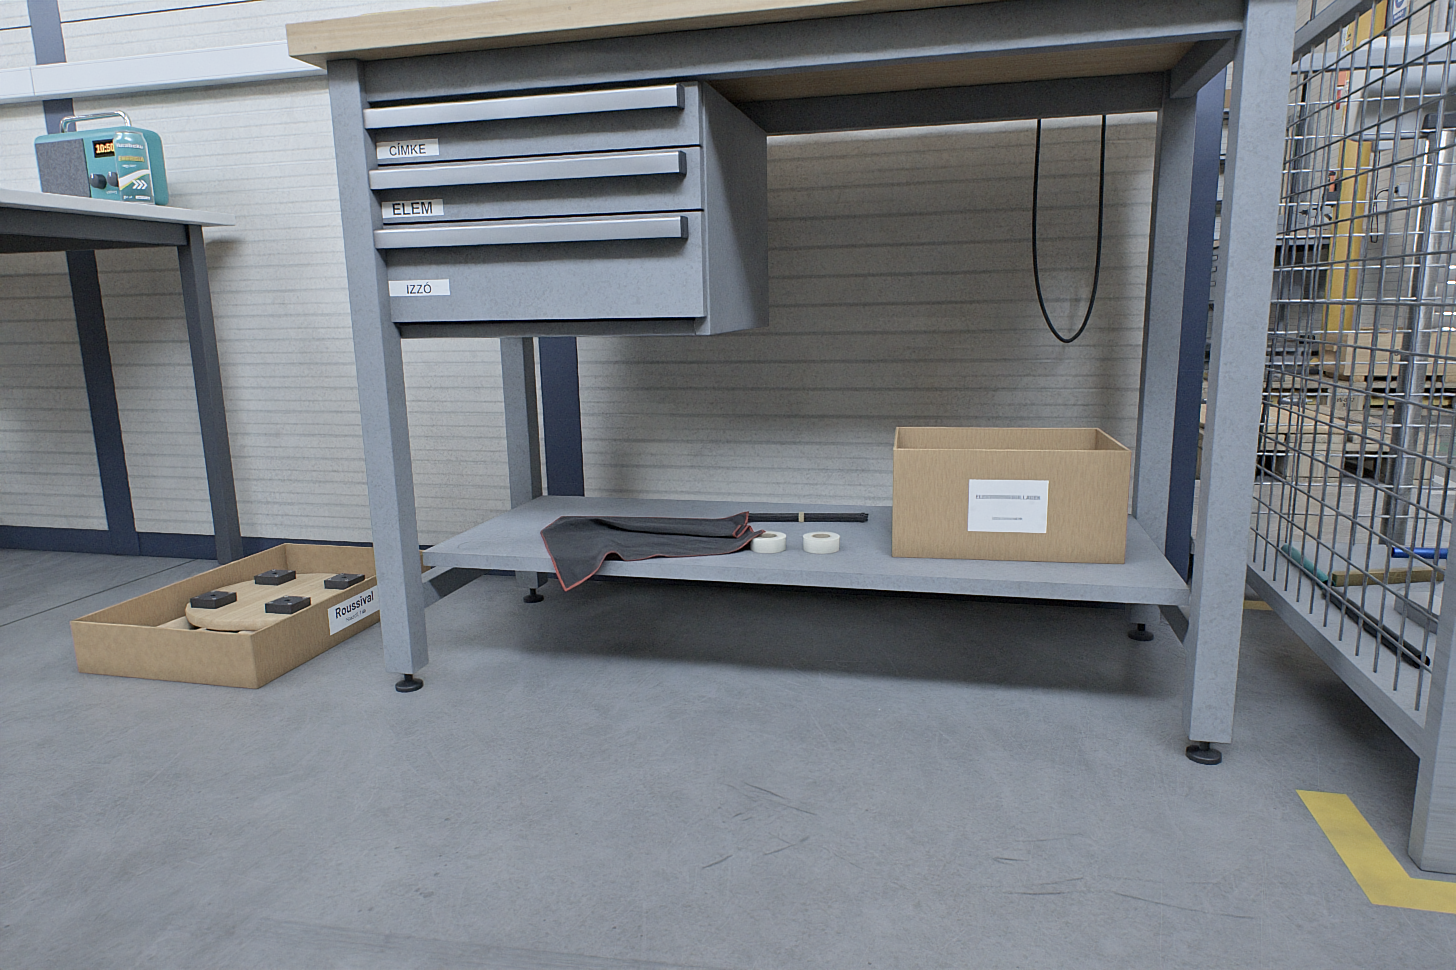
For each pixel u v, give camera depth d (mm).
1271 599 1334
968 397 1631
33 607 1784
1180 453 1566
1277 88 947
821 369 1683
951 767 1103
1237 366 1005
